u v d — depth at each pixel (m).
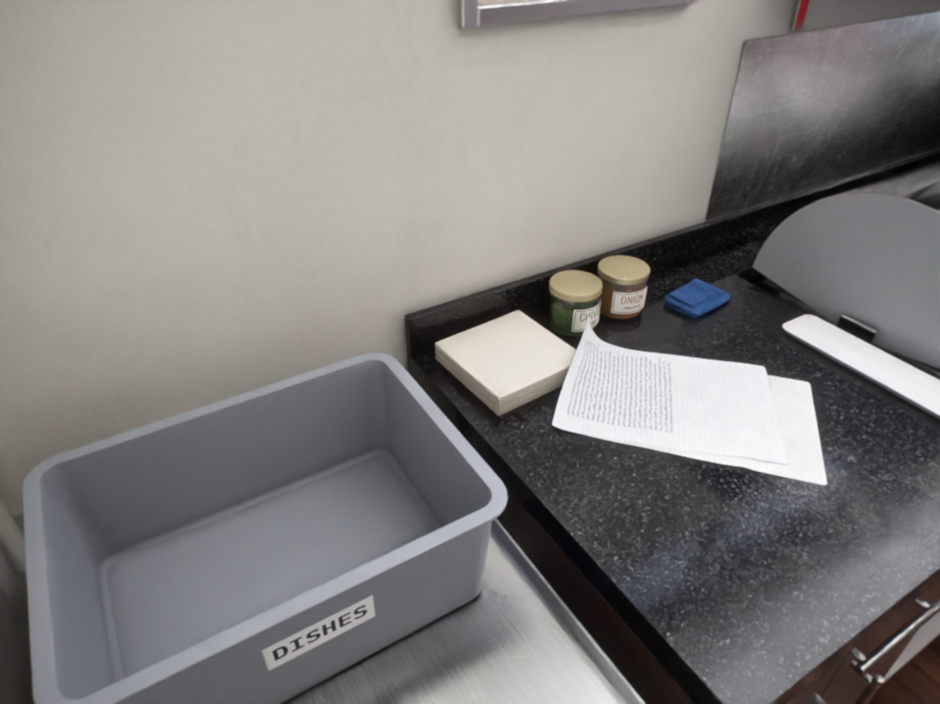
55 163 0.645
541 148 0.951
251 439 0.757
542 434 0.856
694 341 1.031
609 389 0.924
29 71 0.599
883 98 1.343
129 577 0.711
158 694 0.499
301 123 0.752
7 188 0.635
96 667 0.575
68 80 0.617
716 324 1.071
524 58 0.861
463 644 0.651
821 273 1.070
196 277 0.778
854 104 1.300
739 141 1.172
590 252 1.117
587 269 1.105
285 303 0.858
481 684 0.618
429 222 0.913
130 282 0.741
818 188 1.368
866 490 0.776
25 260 0.674
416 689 0.615
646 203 1.129
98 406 0.795
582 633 0.638
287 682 0.585
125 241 0.716
